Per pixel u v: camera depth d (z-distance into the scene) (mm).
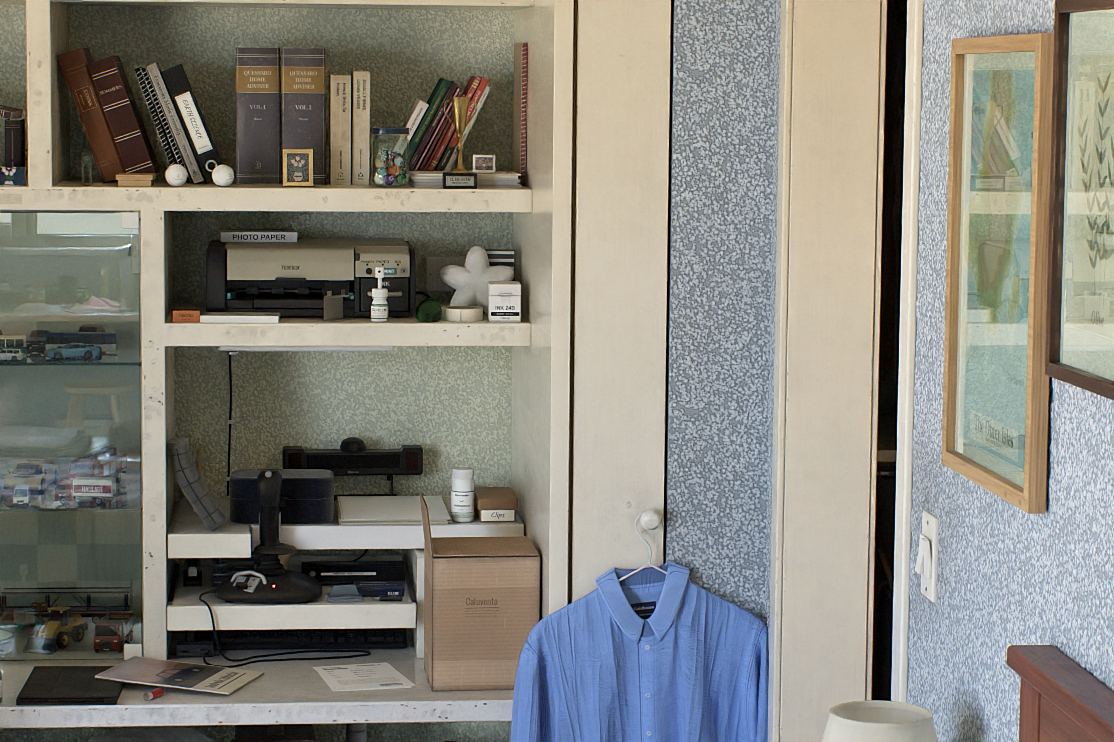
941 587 3730
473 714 5091
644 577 5045
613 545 5046
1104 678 2992
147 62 5716
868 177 4842
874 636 5289
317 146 5452
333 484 5547
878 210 4854
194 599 5407
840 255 4853
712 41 4960
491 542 5267
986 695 3488
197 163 5470
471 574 5142
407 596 5456
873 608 4935
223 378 5803
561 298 4986
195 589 5509
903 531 3904
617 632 5025
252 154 5448
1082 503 3071
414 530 5498
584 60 4943
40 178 5267
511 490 5636
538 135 5237
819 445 4887
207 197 5302
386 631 5588
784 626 4917
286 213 5777
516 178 5422
